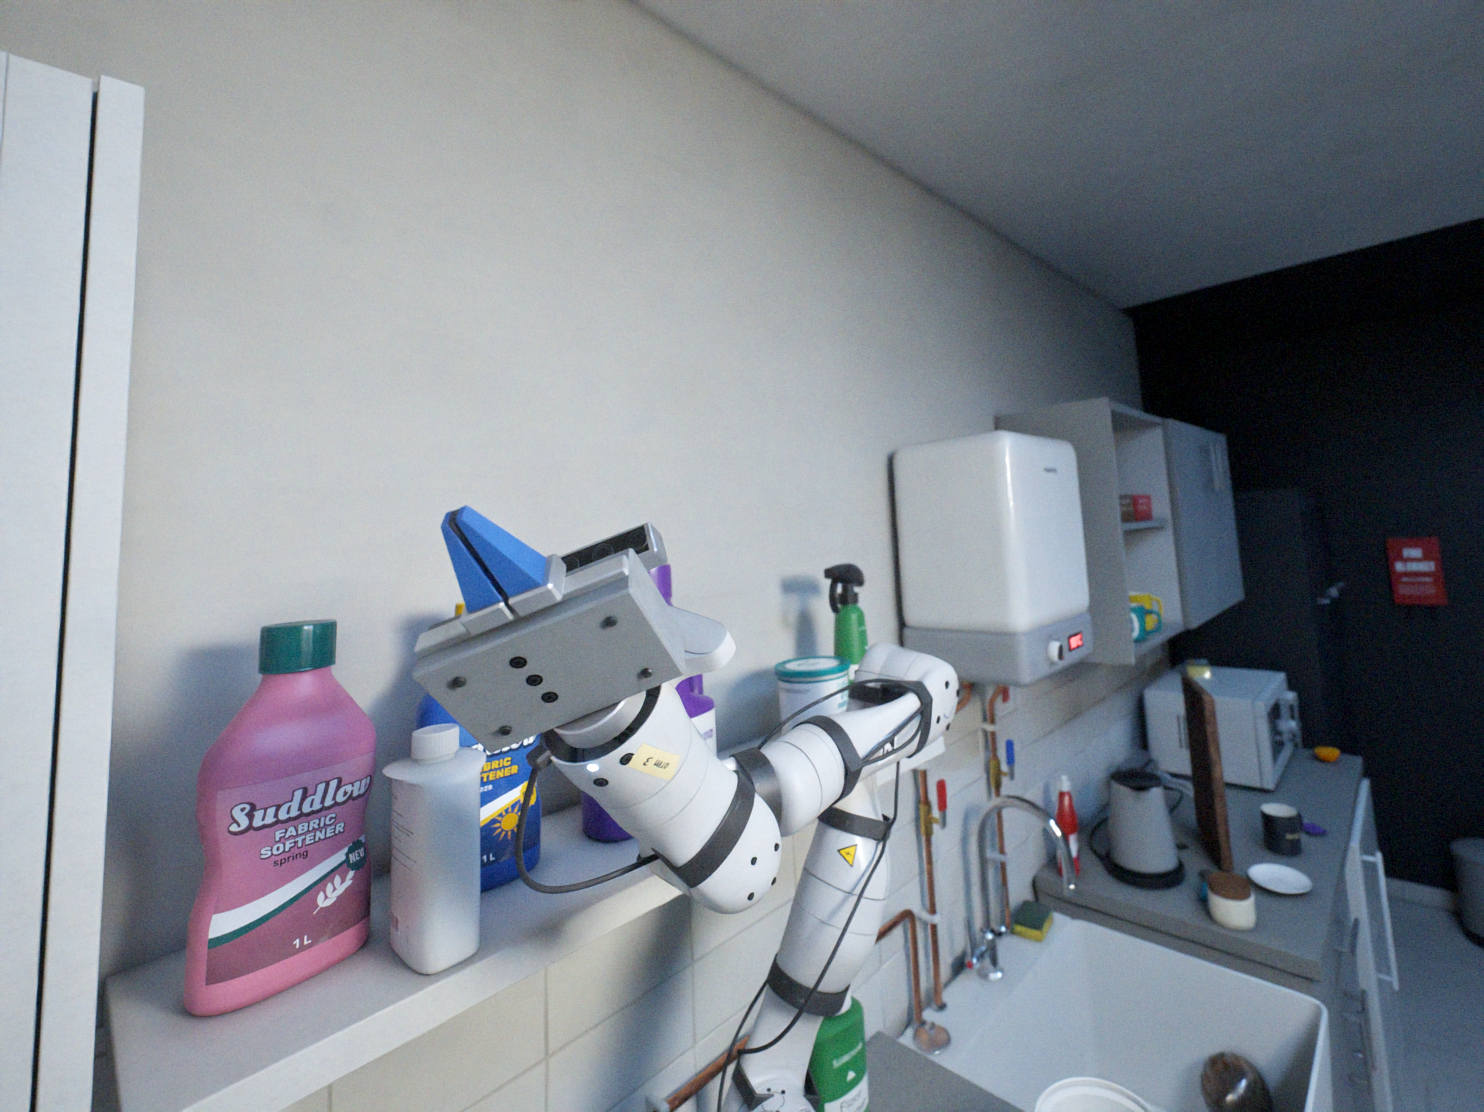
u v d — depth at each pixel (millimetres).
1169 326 3013
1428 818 2938
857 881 658
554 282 883
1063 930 1488
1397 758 3014
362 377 707
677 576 977
